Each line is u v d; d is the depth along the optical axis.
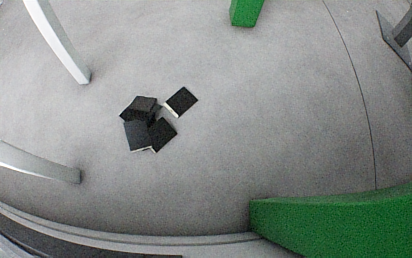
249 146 0.635
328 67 0.747
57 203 0.532
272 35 0.760
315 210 0.248
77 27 0.715
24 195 0.515
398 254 0.081
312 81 0.718
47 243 0.248
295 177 0.619
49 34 0.371
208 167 0.609
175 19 0.745
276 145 0.642
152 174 0.591
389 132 0.701
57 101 0.623
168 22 0.738
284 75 0.713
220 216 0.574
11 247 0.166
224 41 0.730
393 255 0.088
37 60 0.662
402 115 0.741
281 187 0.608
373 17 0.948
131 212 0.555
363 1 0.994
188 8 0.766
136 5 0.758
